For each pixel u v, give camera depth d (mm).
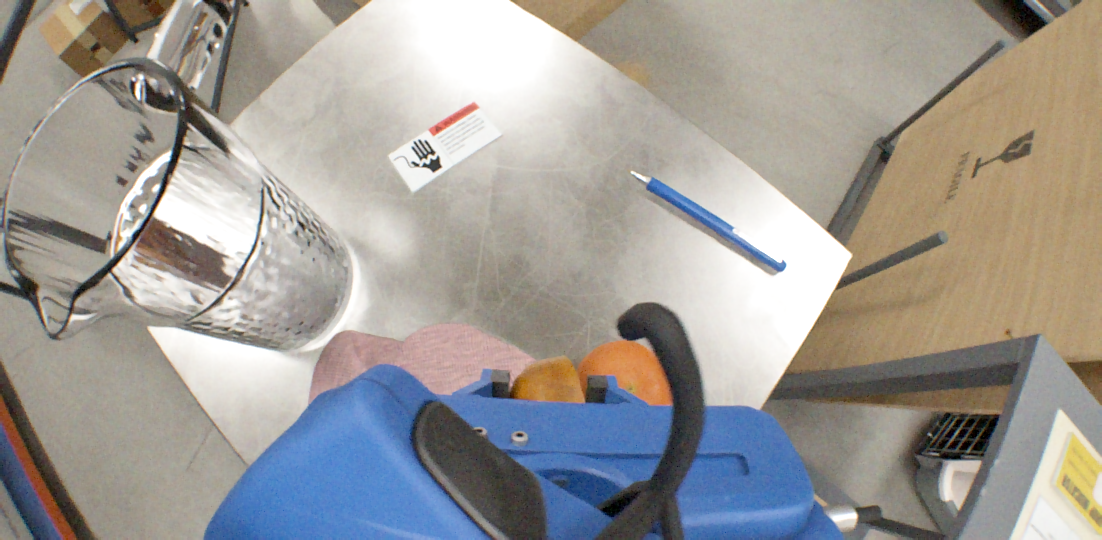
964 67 1320
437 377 309
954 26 1381
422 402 82
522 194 354
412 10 402
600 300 334
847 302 863
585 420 183
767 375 324
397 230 342
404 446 68
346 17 1229
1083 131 469
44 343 924
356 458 67
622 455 164
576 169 361
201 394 301
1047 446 203
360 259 335
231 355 310
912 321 632
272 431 298
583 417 186
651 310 77
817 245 353
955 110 914
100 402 898
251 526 71
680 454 88
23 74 1175
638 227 350
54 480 828
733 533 133
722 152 372
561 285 336
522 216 349
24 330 928
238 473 886
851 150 1174
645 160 366
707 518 132
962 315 532
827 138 1179
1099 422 208
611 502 104
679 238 349
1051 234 446
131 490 847
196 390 301
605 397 233
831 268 349
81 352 928
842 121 1200
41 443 850
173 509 847
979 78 881
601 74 387
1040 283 426
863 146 1181
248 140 359
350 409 69
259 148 358
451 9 403
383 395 73
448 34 394
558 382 229
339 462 67
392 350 315
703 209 345
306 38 1206
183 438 896
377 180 353
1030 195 523
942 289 609
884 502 920
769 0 1319
